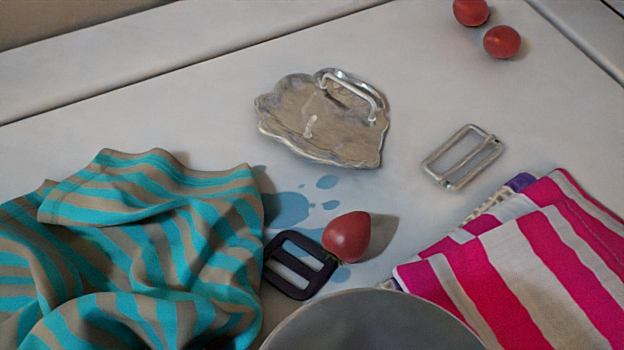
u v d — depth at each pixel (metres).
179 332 0.236
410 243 0.310
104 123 0.360
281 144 0.351
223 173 0.334
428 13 0.424
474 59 0.395
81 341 0.234
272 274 0.295
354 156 0.340
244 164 0.330
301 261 0.304
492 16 0.422
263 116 0.352
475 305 0.268
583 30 0.412
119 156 0.343
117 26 0.414
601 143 0.351
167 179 0.325
